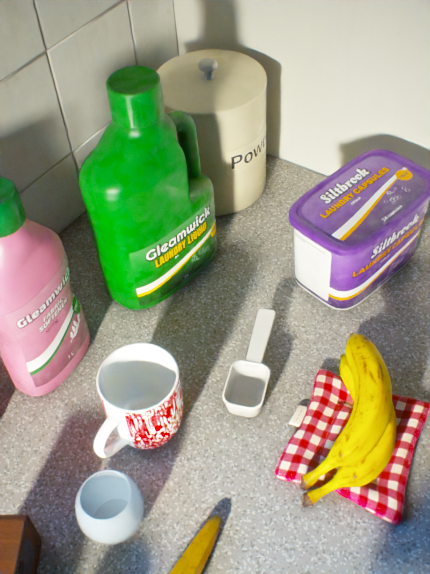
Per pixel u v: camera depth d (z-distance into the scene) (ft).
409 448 2.398
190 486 2.394
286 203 3.309
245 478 2.400
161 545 2.265
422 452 2.422
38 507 2.379
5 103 2.700
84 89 3.033
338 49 2.926
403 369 2.652
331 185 2.795
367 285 2.812
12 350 2.483
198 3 3.211
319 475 2.284
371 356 2.361
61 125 3.007
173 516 2.327
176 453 2.480
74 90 2.984
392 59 2.807
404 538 2.230
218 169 3.070
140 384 2.593
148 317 2.902
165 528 2.302
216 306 2.917
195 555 2.160
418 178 2.788
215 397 2.624
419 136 2.966
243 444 2.487
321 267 2.735
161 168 2.505
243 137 2.993
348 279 2.700
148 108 2.374
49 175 3.071
